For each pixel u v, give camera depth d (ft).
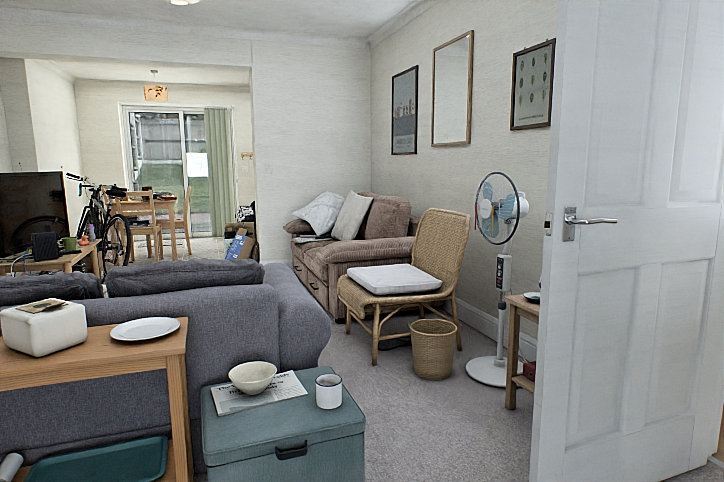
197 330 5.376
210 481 4.133
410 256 11.221
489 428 6.604
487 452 6.056
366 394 7.601
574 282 4.451
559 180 4.186
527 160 8.616
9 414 4.862
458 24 10.586
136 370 4.315
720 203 5.079
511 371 6.981
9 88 15.036
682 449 5.524
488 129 9.728
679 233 4.899
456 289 11.412
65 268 11.611
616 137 4.376
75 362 4.040
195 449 5.561
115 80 21.047
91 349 4.291
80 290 5.239
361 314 8.536
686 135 4.722
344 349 9.454
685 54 4.567
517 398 7.441
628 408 5.041
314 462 4.475
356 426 4.560
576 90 4.098
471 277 10.720
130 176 22.461
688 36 4.540
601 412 4.907
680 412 5.456
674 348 5.189
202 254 19.622
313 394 4.992
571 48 4.006
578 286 4.531
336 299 10.687
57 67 18.015
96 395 5.117
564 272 4.384
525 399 7.407
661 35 4.383
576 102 4.119
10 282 5.019
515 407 7.167
